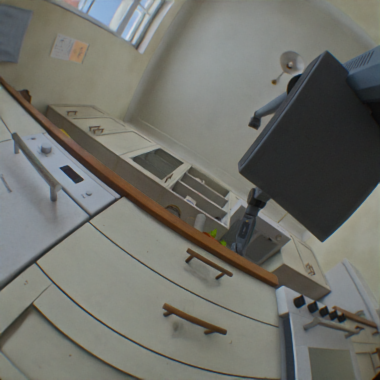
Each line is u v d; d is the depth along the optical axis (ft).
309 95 0.664
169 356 0.549
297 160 0.823
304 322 0.916
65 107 4.367
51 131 1.506
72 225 0.910
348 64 0.554
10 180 0.788
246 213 2.737
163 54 7.165
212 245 1.428
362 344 0.792
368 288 2.482
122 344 0.514
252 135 7.676
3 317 0.266
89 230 0.971
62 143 1.505
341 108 0.614
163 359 0.524
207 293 1.026
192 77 7.390
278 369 0.576
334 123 0.664
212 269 1.253
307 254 4.687
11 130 1.123
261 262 4.254
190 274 1.112
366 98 0.492
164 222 1.437
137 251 1.057
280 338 0.837
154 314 0.737
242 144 8.004
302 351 0.639
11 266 0.462
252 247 4.122
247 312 0.995
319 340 0.749
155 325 0.681
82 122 4.116
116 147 3.966
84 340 0.438
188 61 7.084
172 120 8.597
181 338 0.668
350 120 0.614
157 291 0.877
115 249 0.974
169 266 1.087
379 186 4.430
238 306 1.020
